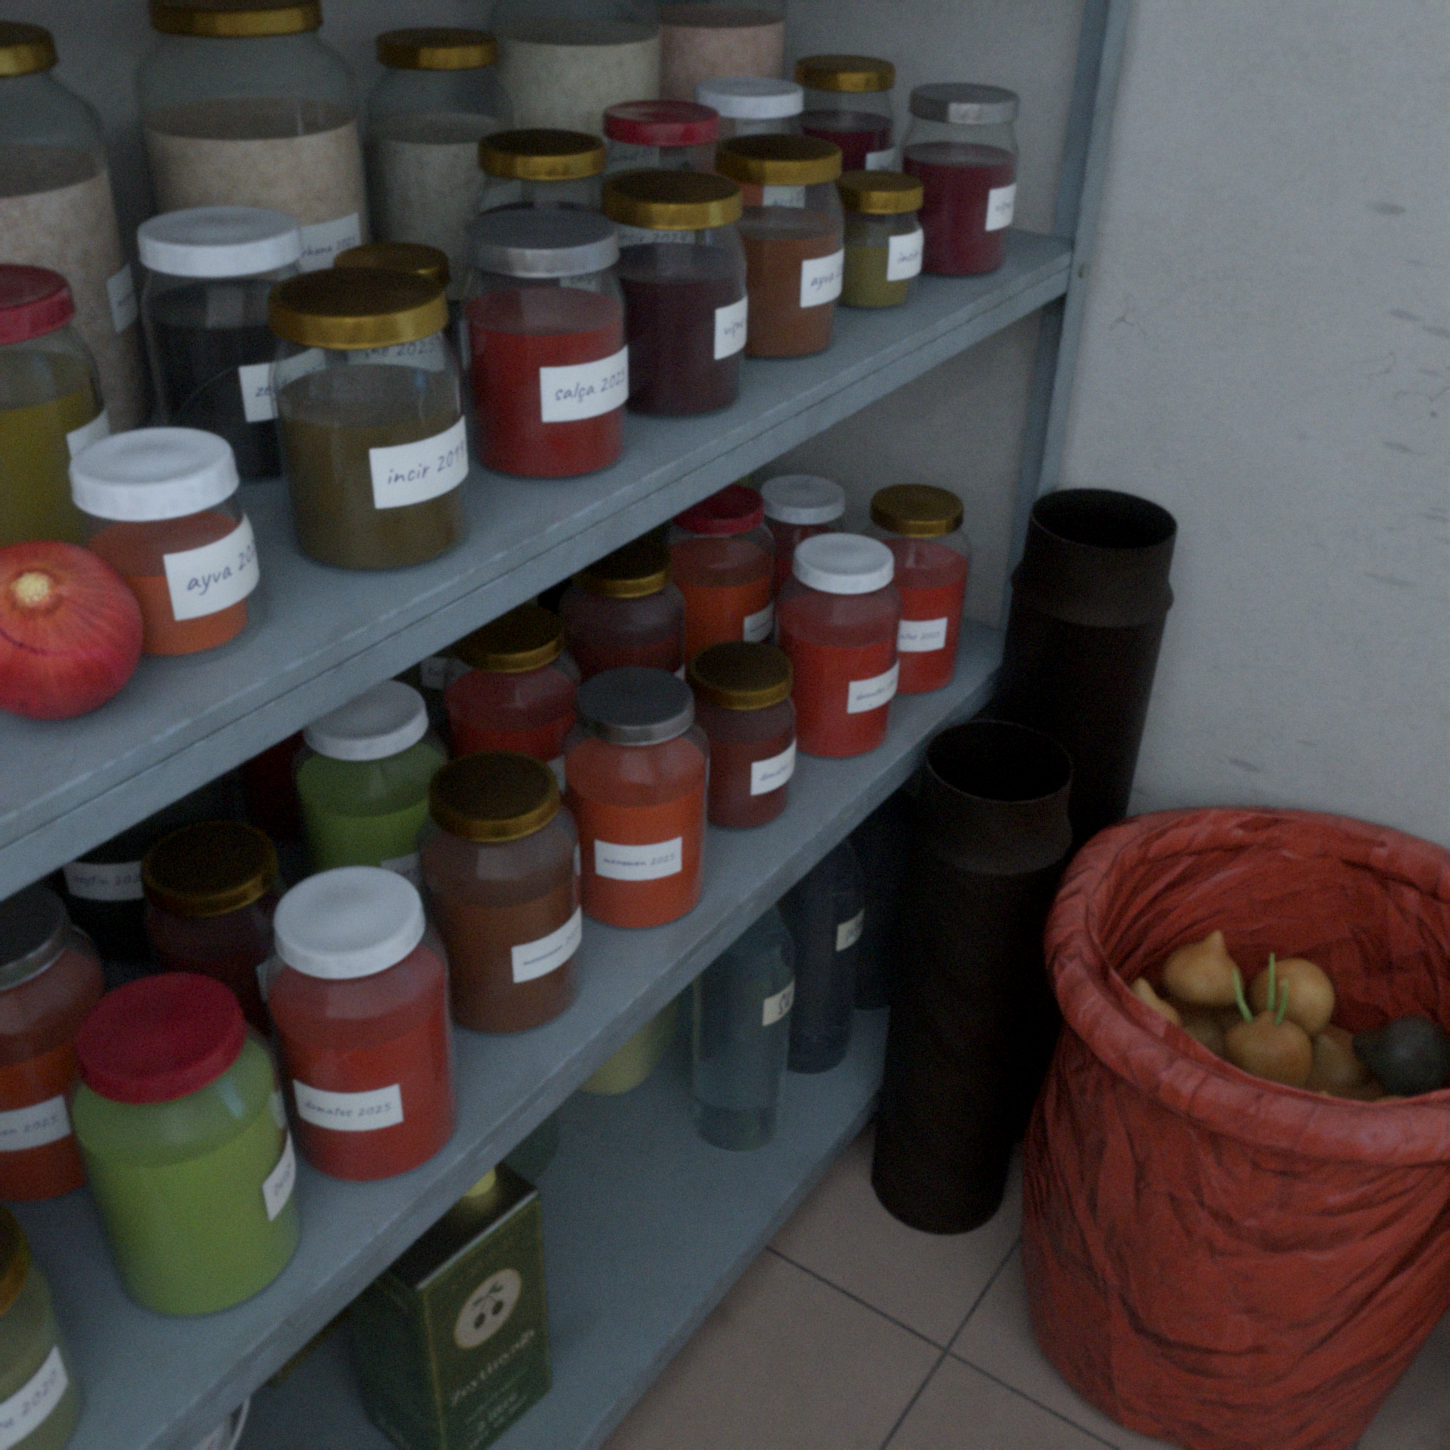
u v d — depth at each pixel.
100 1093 0.742
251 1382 0.811
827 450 1.534
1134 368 1.316
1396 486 1.235
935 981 1.342
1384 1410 1.358
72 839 0.596
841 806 1.220
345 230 0.930
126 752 0.605
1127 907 1.352
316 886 0.859
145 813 0.622
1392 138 1.127
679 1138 1.463
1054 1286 1.313
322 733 0.987
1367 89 1.123
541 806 0.928
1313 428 1.252
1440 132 1.108
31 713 0.595
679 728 1.020
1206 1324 1.186
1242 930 1.404
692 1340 1.397
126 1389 0.780
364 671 0.703
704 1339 1.399
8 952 0.807
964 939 1.304
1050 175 1.284
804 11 1.344
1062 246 1.243
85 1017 0.767
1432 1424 1.348
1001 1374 1.377
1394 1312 1.181
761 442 0.928
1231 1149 1.115
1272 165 1.182
